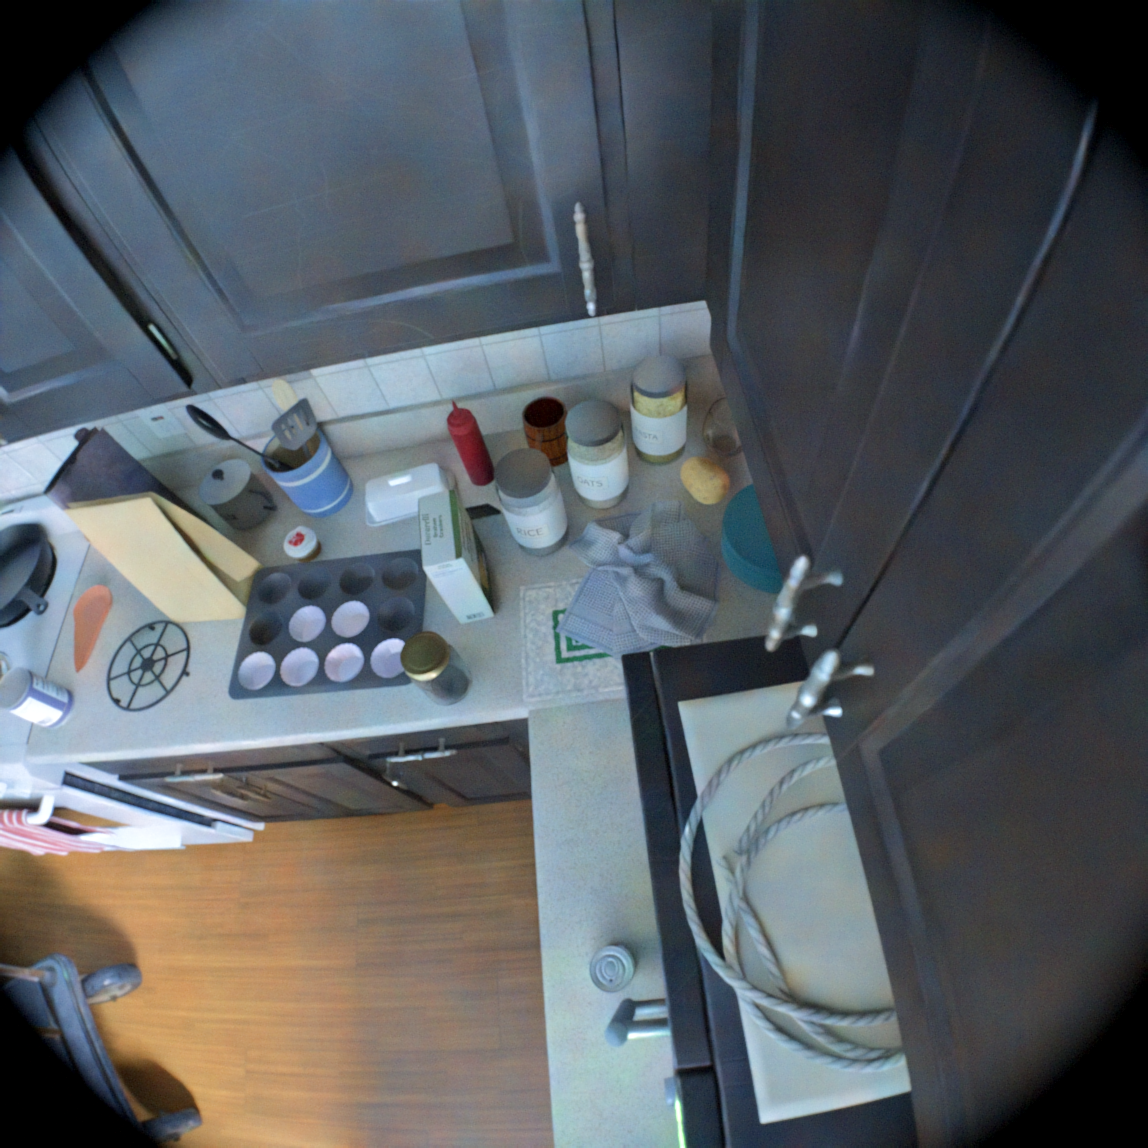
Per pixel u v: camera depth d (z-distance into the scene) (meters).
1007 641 0.220
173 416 1.184
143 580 1.049
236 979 1.622
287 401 1.129
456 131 0.533
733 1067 0.478
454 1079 1.444
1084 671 0.171
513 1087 1.421
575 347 1.150
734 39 0.378
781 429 0.452
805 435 0.401
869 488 0.309
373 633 1.053
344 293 0.671
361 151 0.538
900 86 0.209
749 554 0.985
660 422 1.088
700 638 0.979
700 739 0.626
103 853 1.856
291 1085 1.465
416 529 1.197
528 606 1.072
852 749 0.387
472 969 1.579
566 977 0.782
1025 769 0.205
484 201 0.594
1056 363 0.161
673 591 1.015
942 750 0.274
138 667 1.099
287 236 0.601
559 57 0.485
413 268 0.652
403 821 1.807
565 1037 0.745
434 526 0.941
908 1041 0.323
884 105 0.224
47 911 1.768
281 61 0.461
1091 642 0.169
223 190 0.550
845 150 0.268
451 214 0.602
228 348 0.706
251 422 1.230
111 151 0.493
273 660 1.063
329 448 1.176
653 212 0.636
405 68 0.481
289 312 0.685
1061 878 0.185
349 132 0.522
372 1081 1.458
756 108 0.387
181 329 0.696
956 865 0.263
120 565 1.015
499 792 1.567
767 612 1.010
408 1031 1.515
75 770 1.177
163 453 1.275
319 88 0.486
